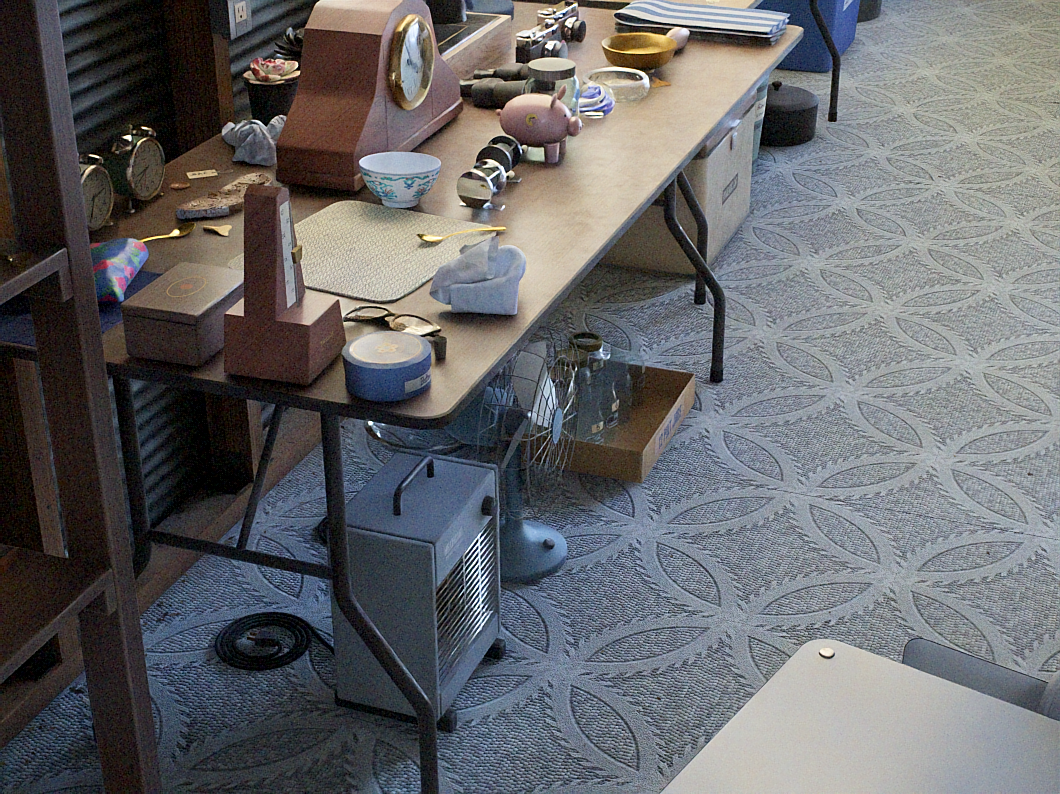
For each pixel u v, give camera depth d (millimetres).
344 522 2185
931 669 1307
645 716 2580
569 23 3229
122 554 1965
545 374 2873
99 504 1917
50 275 1772
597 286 4085
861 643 2748
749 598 2868
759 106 4692
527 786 2437
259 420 3123
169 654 2735
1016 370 3651
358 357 1909
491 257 2125
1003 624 2793
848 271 4157
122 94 2710
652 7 3366
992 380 3608
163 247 2335
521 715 2585
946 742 1143
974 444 3352
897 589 2889
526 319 2108
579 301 4004
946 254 4251
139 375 1992
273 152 2634
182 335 1970
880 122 5229
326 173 2514
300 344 1925
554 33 3122
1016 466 3271
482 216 2434
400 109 2621
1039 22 6307
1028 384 3590
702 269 3509
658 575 2934
